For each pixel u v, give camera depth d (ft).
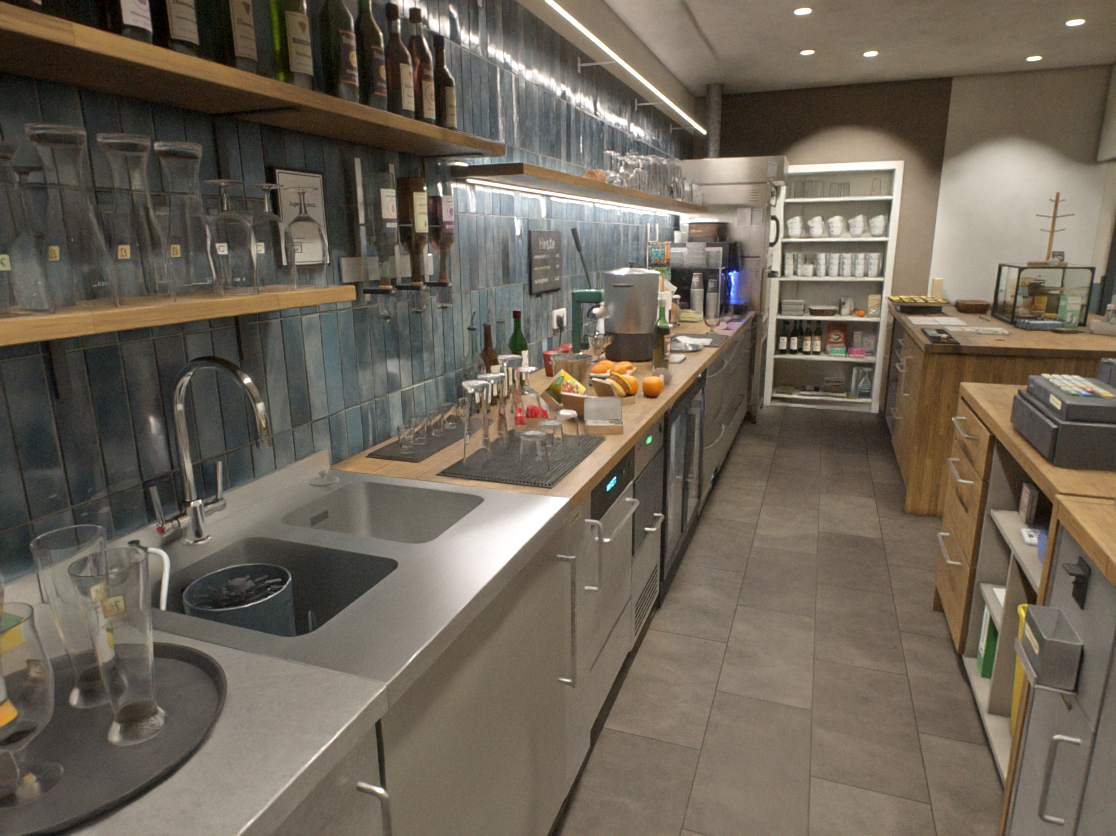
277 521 4.703
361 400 6.187
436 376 7.390
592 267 12.050
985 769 6.484
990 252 17.857
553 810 5.409
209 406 4.637
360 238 5.847
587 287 11.864
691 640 8.618
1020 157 17.182
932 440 12.085
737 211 17.552
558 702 5.320
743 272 17.841
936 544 11.230
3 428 3.466
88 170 3.763
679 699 7.516
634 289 10.304
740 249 17.737
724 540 11.463
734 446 16.640
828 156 18.634
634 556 7.609
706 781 6.376
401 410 6.801
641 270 10.427
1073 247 17.232
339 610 4.369
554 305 10.463
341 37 4.800
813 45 14.355
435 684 3.460
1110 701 3.903
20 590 3.556
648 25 12.895
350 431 6.074
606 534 6.459
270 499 5.105
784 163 16.935
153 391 4.237
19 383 3.519
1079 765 4.245
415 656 3.161
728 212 17.632
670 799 6.176
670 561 9.496
